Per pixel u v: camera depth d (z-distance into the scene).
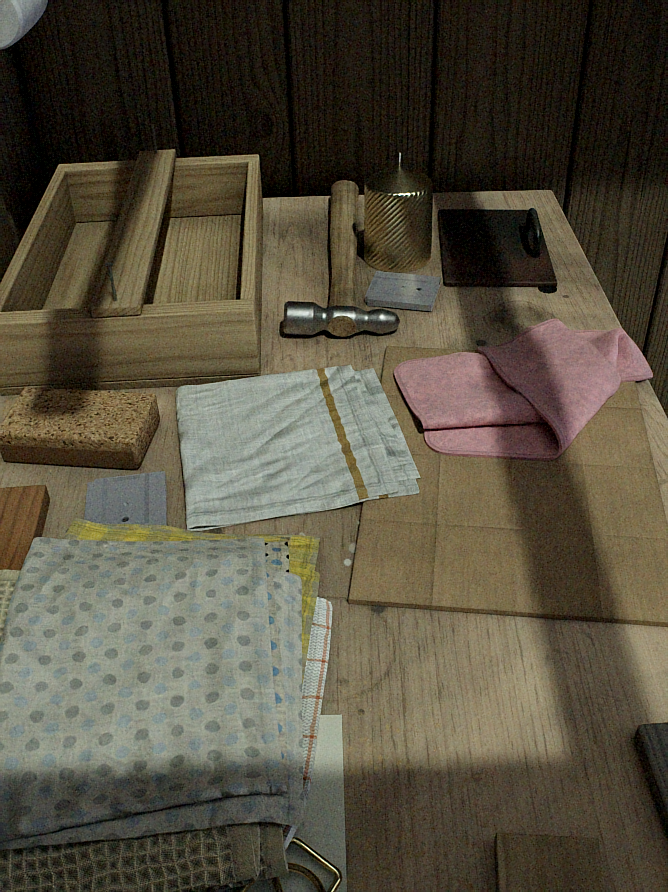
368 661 0.545
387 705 0.520
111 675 0.497
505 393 0.723
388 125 1.048
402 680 0.533
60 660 0.505
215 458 0.689
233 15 0.971
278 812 0.427
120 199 1.000
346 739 0.503
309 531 0.633
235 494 0.658
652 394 0.749
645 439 0.696
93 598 0.541
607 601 0.570
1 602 0.550
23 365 0.752
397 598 0.577
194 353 0.754
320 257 0.952
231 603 0.535
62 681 0.494
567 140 1.062
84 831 0.426
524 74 1.014
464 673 0.536
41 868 0.424
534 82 1.020
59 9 0.961
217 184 0.996
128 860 0.421
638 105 1.039
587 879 0.426
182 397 0.746
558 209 1.032
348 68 1.007
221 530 0.635
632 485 0.655
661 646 0.547
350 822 0.465
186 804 0.430
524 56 1.002
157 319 0.732
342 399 0.746
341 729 0.507
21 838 0.427
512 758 0.491
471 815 0.466
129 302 0.727
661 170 1.088
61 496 0.667
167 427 0.729
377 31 0.983
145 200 0.882
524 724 0.508
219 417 0.731
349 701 0.523
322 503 0.650
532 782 0.479
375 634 0.560
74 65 0.998
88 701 0.483
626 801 0.469
